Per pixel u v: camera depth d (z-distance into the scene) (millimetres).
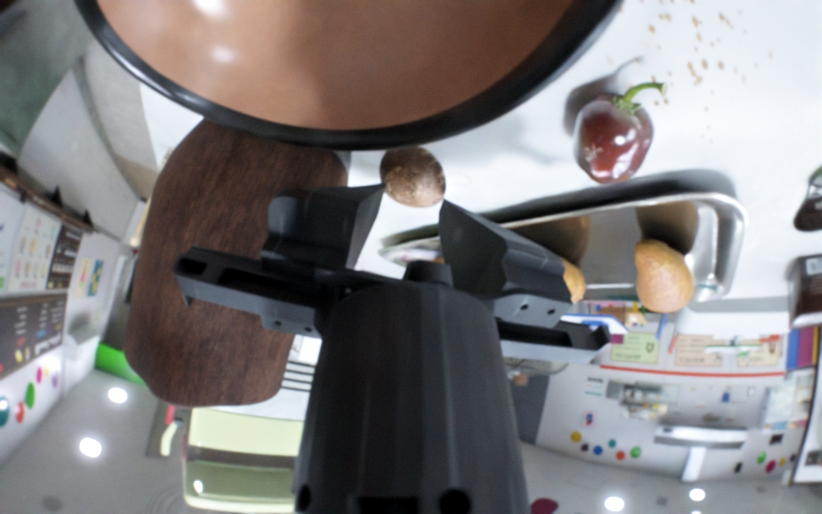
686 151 114
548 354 109
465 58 67
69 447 984
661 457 3960
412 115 82
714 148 101
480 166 190
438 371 58
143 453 1922
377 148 91
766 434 2189
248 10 67
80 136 1266
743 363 2229
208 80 78
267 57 83
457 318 71
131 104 1362
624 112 90
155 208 113
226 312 119
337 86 89
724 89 67
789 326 145
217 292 84
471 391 57
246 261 94
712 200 114
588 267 307
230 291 83
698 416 3729
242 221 121
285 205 86
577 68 98
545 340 114
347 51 83
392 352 61
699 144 105
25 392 659
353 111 90
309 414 60
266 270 93
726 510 1536
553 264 104
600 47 84
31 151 593
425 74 77
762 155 81
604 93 99
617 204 160
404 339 64
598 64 92
